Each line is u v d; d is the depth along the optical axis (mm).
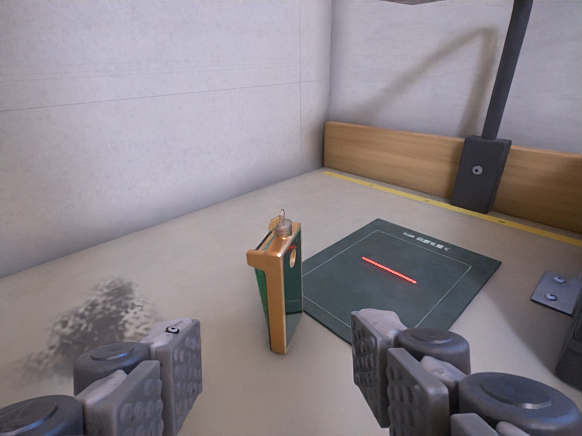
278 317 218
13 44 299
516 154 396
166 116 416
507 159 405
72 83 338
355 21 525
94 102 357
